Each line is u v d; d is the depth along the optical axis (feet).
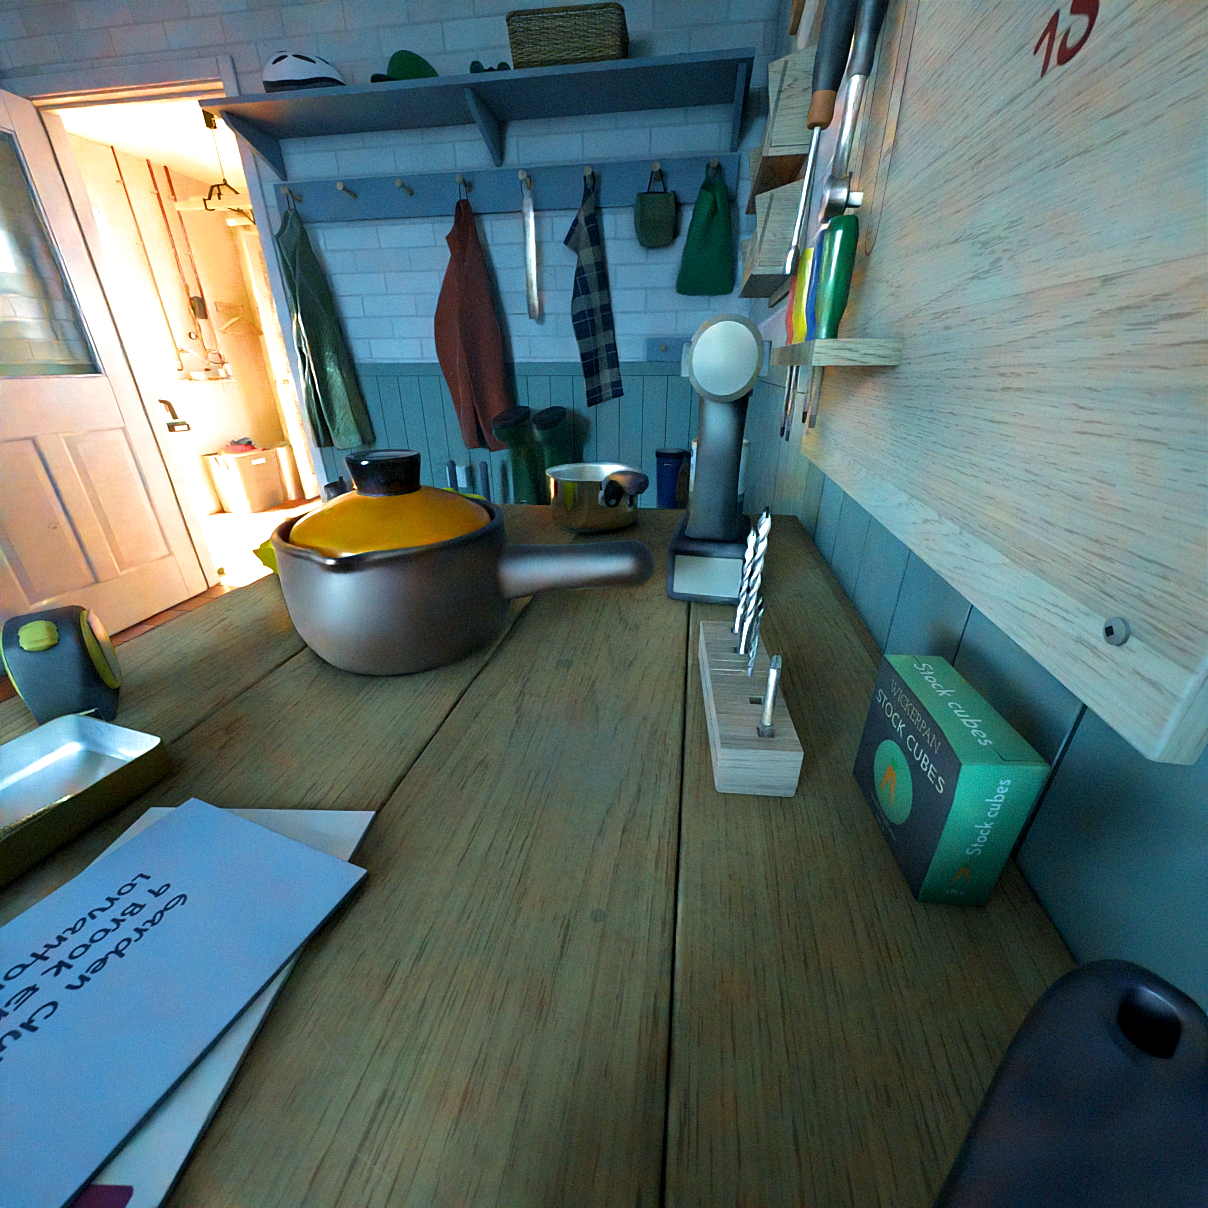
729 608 1.536
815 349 1.255
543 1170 0.467
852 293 1.674
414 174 6.010
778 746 0.836
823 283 1.481
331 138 5.999
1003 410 0.804
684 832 0.804
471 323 6.037
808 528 2.247
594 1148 0.480
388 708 1.095
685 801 0.861
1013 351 0.788
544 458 7.138
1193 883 0.505
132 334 7.759
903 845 0.729
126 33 5.906
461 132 5.771
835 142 2.250
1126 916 0.575
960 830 0.636
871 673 1.211
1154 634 0.521
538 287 6.283
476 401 6.327
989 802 0.615
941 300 1.040
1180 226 0.522
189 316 12.942
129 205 11.320
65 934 0.642
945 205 1.051
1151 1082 0.269
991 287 0.861
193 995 0.579
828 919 0.676
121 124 9.936
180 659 1.281
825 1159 0.472
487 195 5.923
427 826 0.815
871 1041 0.554
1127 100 0.601
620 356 6.449
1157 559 0.523
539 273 6.219
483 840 0.790
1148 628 0.528
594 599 1.599
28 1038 0.543
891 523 1.221
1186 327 0.508
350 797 0.870
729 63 4.587
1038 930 0.662
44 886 0.723
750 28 5.045
